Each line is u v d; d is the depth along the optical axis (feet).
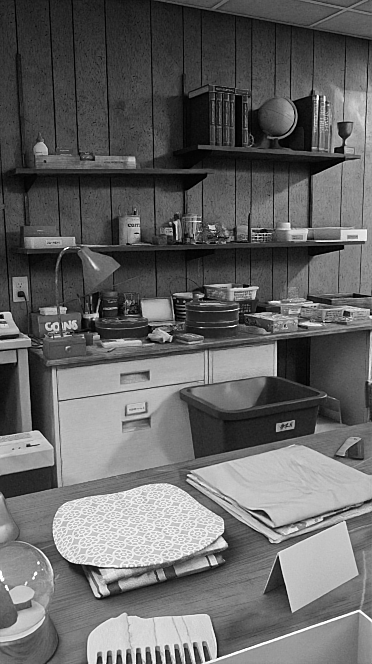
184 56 9.709
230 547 2.318
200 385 8.373
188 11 9.632
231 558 2.240
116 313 9.469
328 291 11.816
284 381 8.584
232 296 9.674
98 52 9.055
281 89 10.653
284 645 1.490
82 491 2.838
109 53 9.135
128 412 7.952
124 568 1.994
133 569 2.004
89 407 7.691
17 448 6.439
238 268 10.764
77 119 9.052
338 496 2.561
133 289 9.871
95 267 7.564
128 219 9.245
